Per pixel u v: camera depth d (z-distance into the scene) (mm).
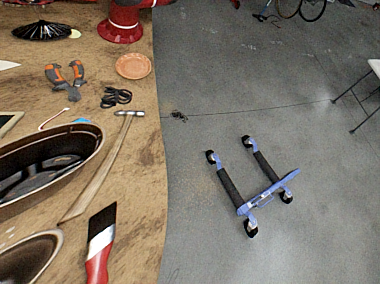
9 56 782
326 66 3789
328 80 3539
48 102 733
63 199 628
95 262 589
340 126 2928
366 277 1645
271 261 1373
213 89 2198
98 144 631
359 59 4676
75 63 814
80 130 636
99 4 1068
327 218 1806
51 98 742
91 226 611
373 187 2393
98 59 887
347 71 4064
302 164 2157
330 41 4497
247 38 3116
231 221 1397
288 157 2132
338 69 3938
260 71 2821
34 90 742
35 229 596
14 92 726
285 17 3949
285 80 2978
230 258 1279
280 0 4490
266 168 1786
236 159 1792
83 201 621
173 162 1451
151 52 1085
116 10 897
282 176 1922
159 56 2018
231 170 1684
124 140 751
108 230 615
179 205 1304
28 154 612
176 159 1478
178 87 1939
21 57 790
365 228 1921
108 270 597
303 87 3086
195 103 1945
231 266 1263
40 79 765
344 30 5275
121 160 712
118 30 977
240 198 1450
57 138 623
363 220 1977
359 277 1615
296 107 2738
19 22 862
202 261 1217
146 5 923
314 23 4644
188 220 1282
